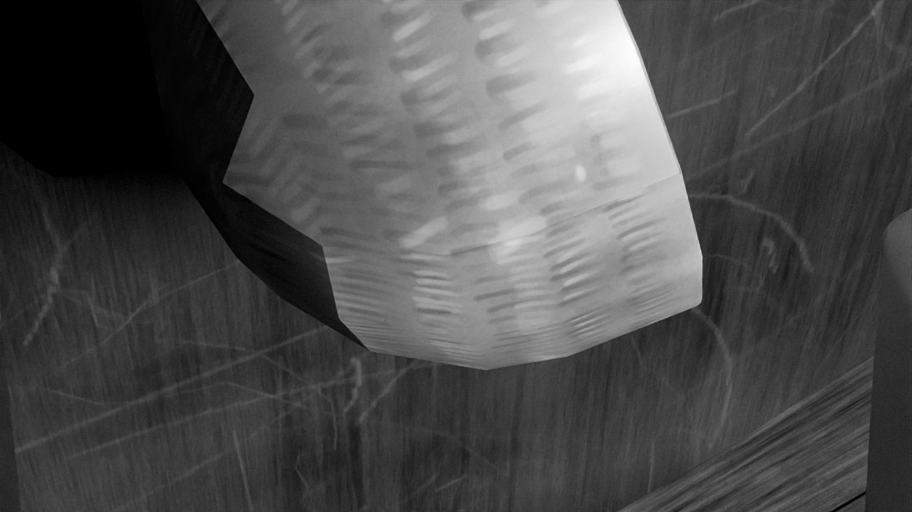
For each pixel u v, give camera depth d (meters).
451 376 0.312
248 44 0.180
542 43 0.174
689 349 0.333
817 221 0.316
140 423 0.291
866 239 0.326
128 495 0.304
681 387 0.342
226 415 0.297
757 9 0.269
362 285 0.187
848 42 0.282
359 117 0.177
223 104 0.184
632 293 0.189
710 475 2.014
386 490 0.332
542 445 0.339
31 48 0.226
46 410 0.280
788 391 0.357
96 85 0.229
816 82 0.287
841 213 0.317
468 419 0.324
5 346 0.266
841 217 0.318
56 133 0.232
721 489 2.006
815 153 0.301
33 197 0.245
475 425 0.326
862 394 1.980
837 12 0.276
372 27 0.175
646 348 0.327
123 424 0.290
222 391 0.292
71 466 0.293
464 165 0.177
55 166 0.237
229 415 0.298
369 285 0.186
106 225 0.254
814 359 0.351
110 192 0.250
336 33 0.176
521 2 0.174
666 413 0.347
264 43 0.179
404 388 0.310
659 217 0.183
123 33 0.229
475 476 0.339
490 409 0.324
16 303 0.260
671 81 0.274
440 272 0.183
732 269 0.318
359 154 0.177
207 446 0.302
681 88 0.276
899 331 0.077
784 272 0.325
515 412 0.328
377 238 0.182
